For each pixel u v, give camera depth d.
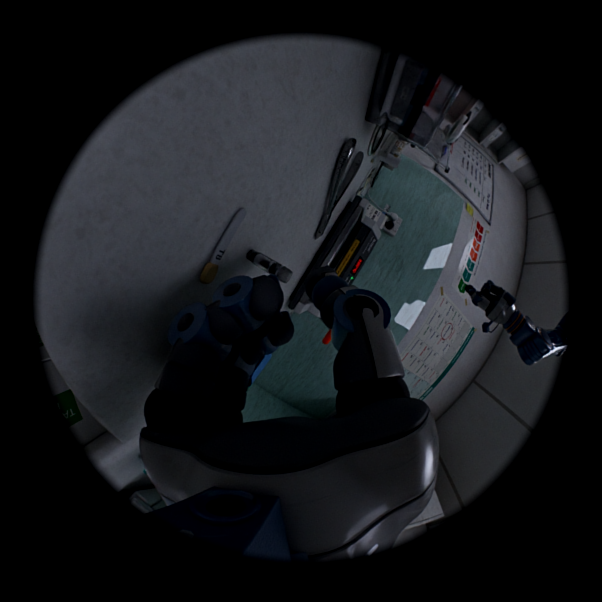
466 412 0.437
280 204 0.109
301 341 0.766
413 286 0.618
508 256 0.381
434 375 0.633
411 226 0.579
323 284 0.076
